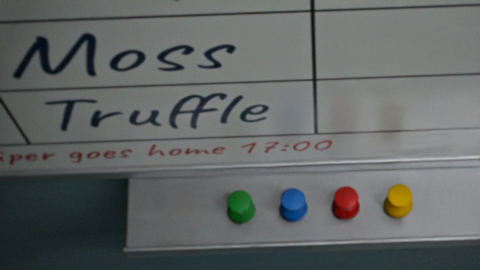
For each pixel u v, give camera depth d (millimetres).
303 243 931
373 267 1317
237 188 965
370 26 737
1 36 733
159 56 767
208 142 912
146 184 968
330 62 784
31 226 1135
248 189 964
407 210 945
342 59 780
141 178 970
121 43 747
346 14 720
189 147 921
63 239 1179
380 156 954
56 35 734
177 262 1271
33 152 920
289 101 843
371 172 968
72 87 808
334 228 950
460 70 803
